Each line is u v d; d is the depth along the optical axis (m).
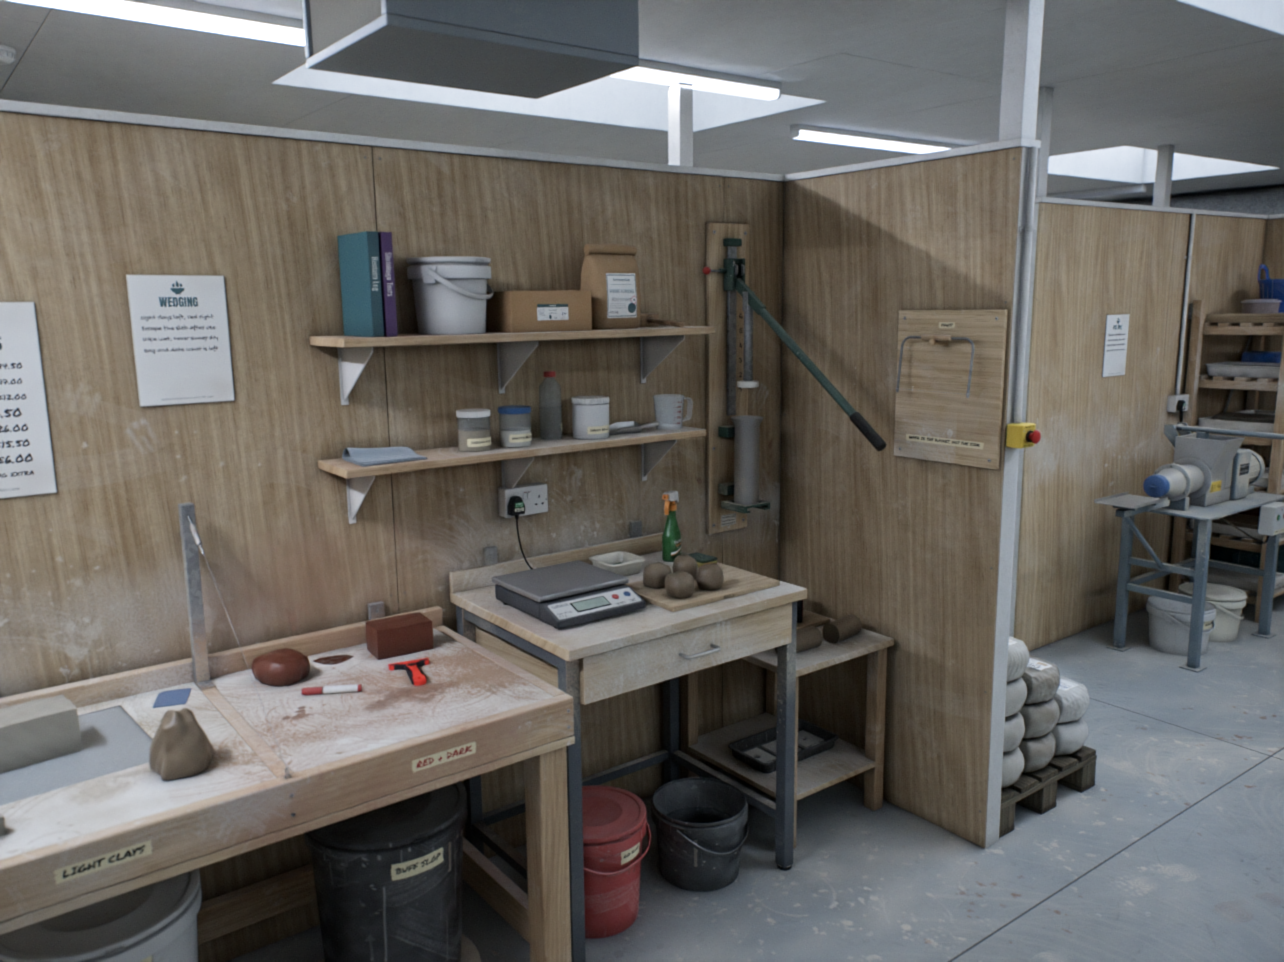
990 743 3.059
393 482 2.731
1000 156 2.799
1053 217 4.462
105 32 3.316
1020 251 2.812
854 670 3.456
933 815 3.256
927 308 3.046
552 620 2.513
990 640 3.004
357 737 2.103
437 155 2.684
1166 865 3.026
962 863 3.039
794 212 3.435
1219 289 5.499
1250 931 2.718
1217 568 5.631
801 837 3.191
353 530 2.680
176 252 2.332
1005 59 2.761
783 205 3.469
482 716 2.199
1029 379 4.523
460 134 5.316
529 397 2.955
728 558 3.536
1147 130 5.565
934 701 3.198
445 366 2.778
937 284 3.008
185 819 1.806
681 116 3.867
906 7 3.123
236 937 2.639
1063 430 4.750
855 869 3.011
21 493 2.206
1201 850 3.106
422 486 2.785
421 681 2.379
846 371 3.330
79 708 2.283
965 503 3.018
